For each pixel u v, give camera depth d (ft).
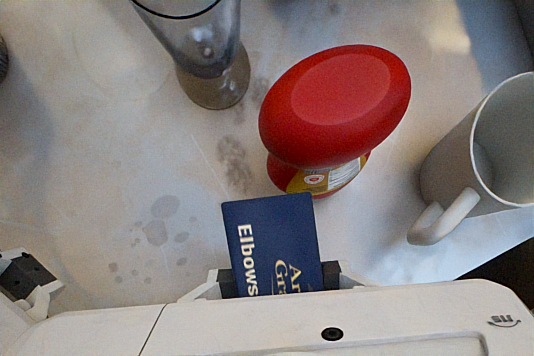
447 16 1.160
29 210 1.171
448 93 1.207
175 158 1.176
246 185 1.212
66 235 1.196
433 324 0.464
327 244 1.274
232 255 0.598
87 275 1.227
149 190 1.189
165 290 1.259
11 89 1.099
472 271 4.344
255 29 1.121
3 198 1.157
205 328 0.470
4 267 0.661
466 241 1.315
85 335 0.465
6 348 0.535
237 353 0.437
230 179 1.204
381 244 1.291
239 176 1.204
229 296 0.640
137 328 0.473
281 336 0.454
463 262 1.330
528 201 0.992
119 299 1.252
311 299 0.514
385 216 1.272
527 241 4.327
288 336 0.453
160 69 1.121
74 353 0.438
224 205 0.582
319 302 0.508
